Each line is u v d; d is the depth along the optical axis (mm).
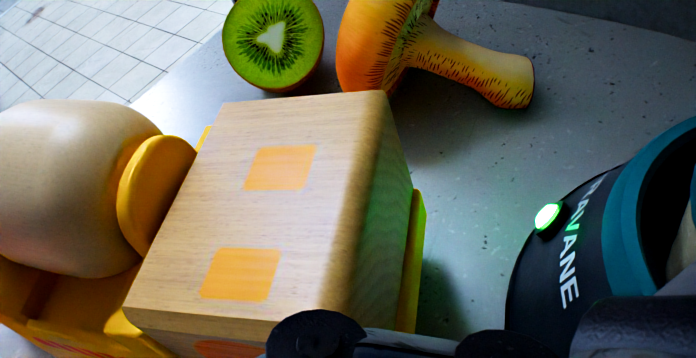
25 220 102
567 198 153
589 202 123
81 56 2485
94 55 2440
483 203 173
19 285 131
